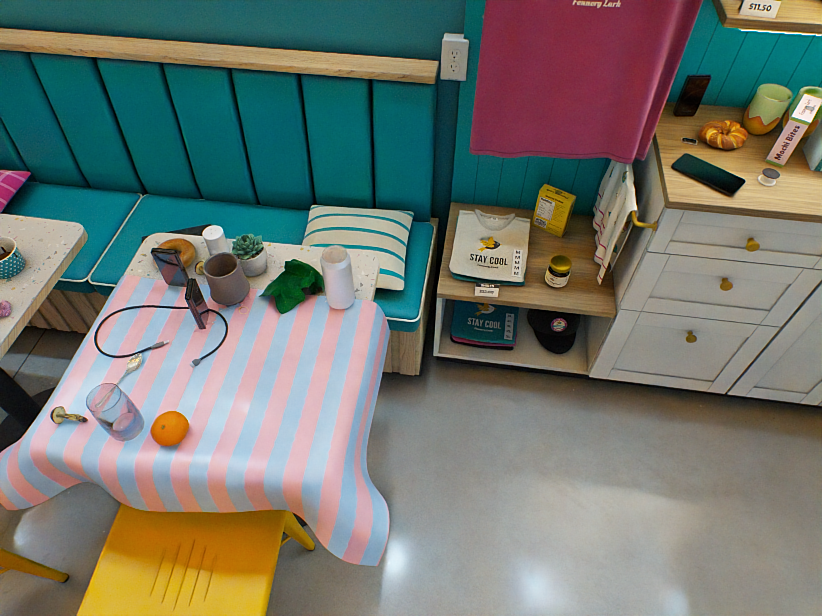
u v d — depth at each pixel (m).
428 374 2.113
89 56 1.696
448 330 2.104
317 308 1.345
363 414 1.234
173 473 1.102
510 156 1.443
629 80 1.276
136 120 1.846
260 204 2.039
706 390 1.938
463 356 2.033
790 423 1.985
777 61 1.484
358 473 1.160
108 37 1.721
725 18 1.208
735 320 1.650
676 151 1.472
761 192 1.372
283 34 1.658
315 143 1.808
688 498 1.823
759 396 1.919
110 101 1.841
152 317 1.329
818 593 1.650
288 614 1.619
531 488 1.844
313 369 1.240
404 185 1.869
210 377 1.228
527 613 1.619
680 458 1.907
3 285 1.393
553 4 1.159
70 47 1.685
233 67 1.652
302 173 1.895
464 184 1.944
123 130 1.885
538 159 1.823
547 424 1.985
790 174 1.414
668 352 1.821
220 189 1.998
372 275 1.410
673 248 1.476
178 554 1.298
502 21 1.199
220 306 1.346
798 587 1.660
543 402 2.039
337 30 1.625
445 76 1.639
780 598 1.642
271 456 1.107
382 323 1.373
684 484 1.851
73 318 2.038
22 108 1.879
